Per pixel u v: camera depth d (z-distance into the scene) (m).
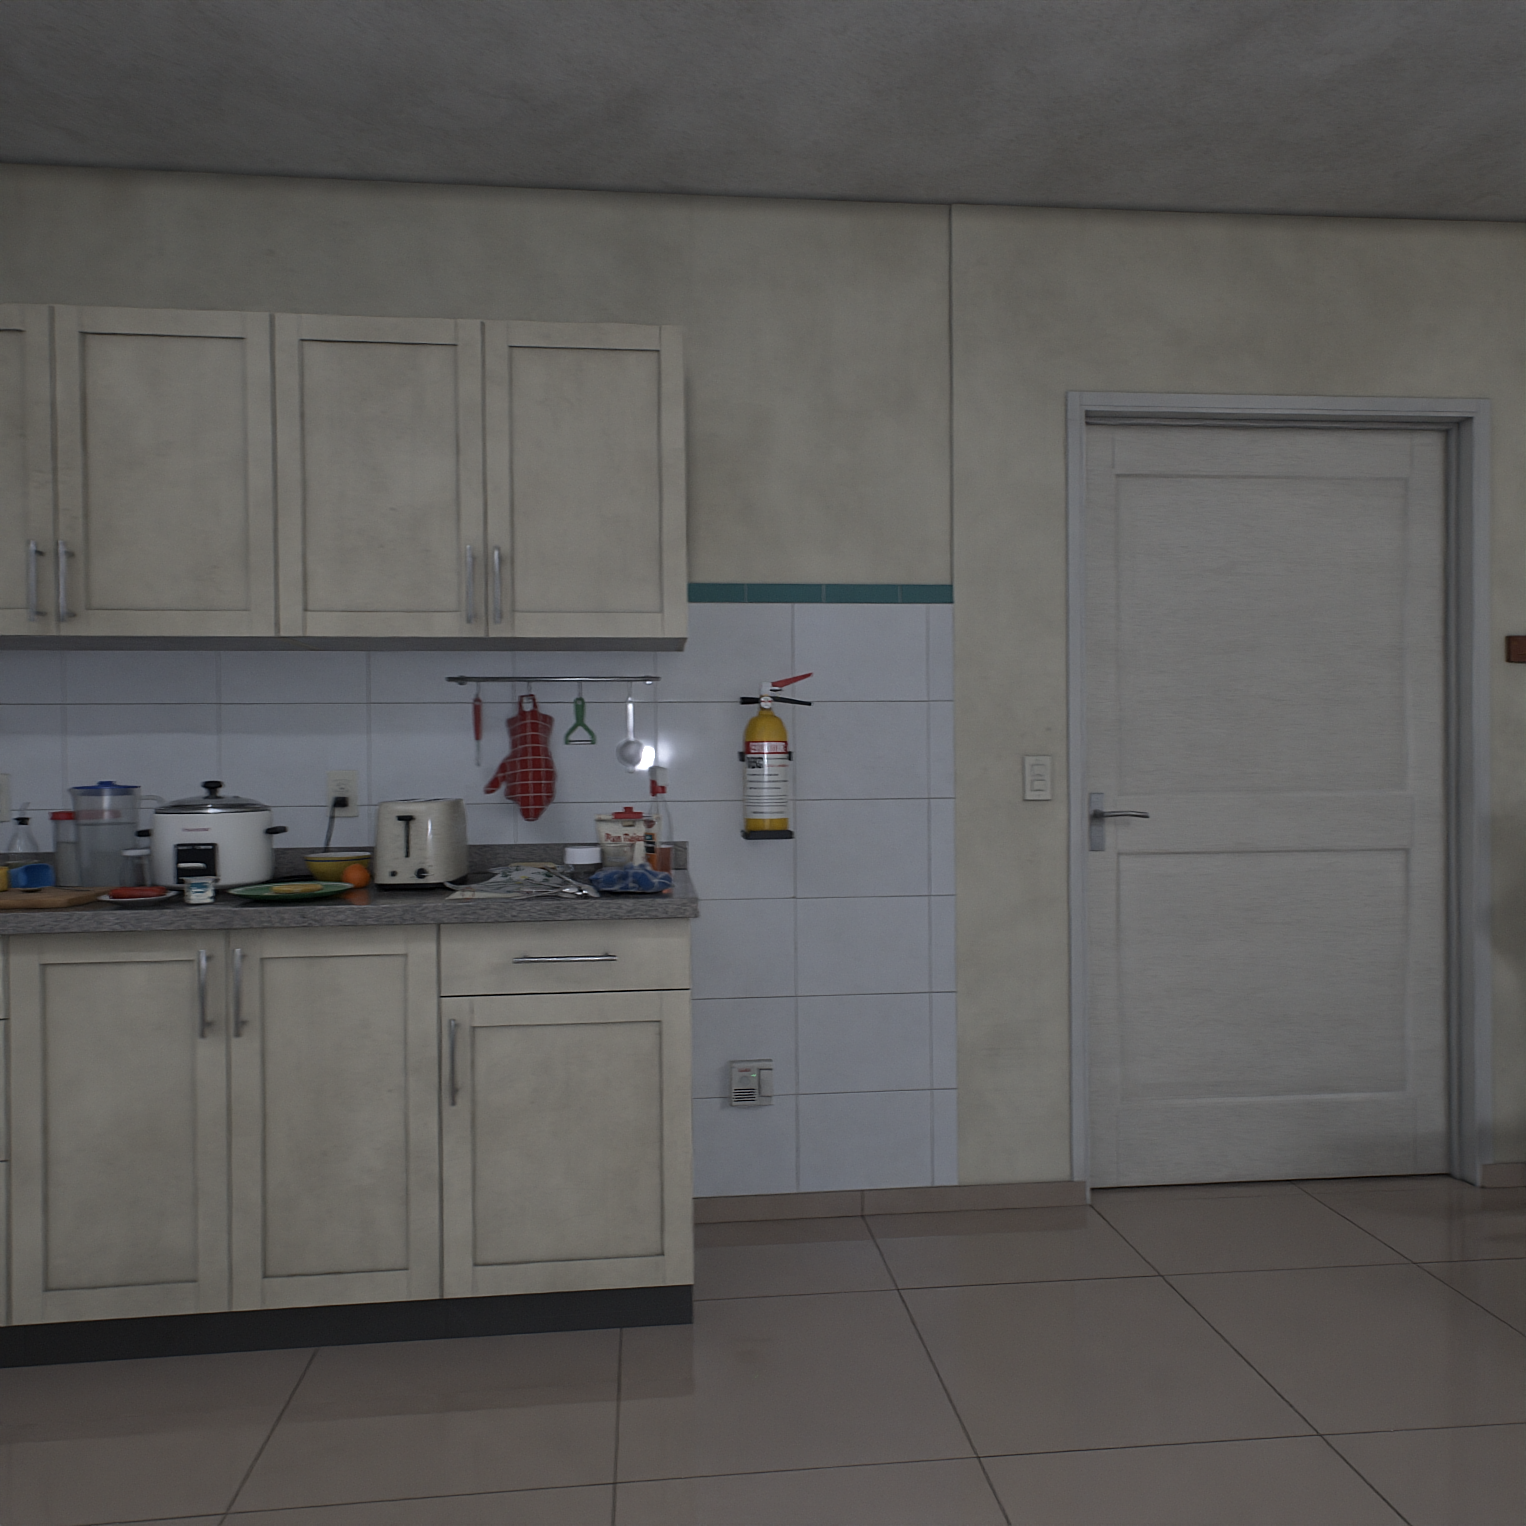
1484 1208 2.959
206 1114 2.215
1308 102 2.510
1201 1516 1.772
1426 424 3.127
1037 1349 2.266
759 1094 2.886
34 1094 2.184
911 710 2.940
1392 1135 3.167
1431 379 3.072
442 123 2.553
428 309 2.818
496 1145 2.278
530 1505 1.809
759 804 2.780
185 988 2.217
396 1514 1.793
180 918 2.169
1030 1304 2.451
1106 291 2.981
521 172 2.765
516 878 2.567
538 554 2.533
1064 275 2.970
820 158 2.711
